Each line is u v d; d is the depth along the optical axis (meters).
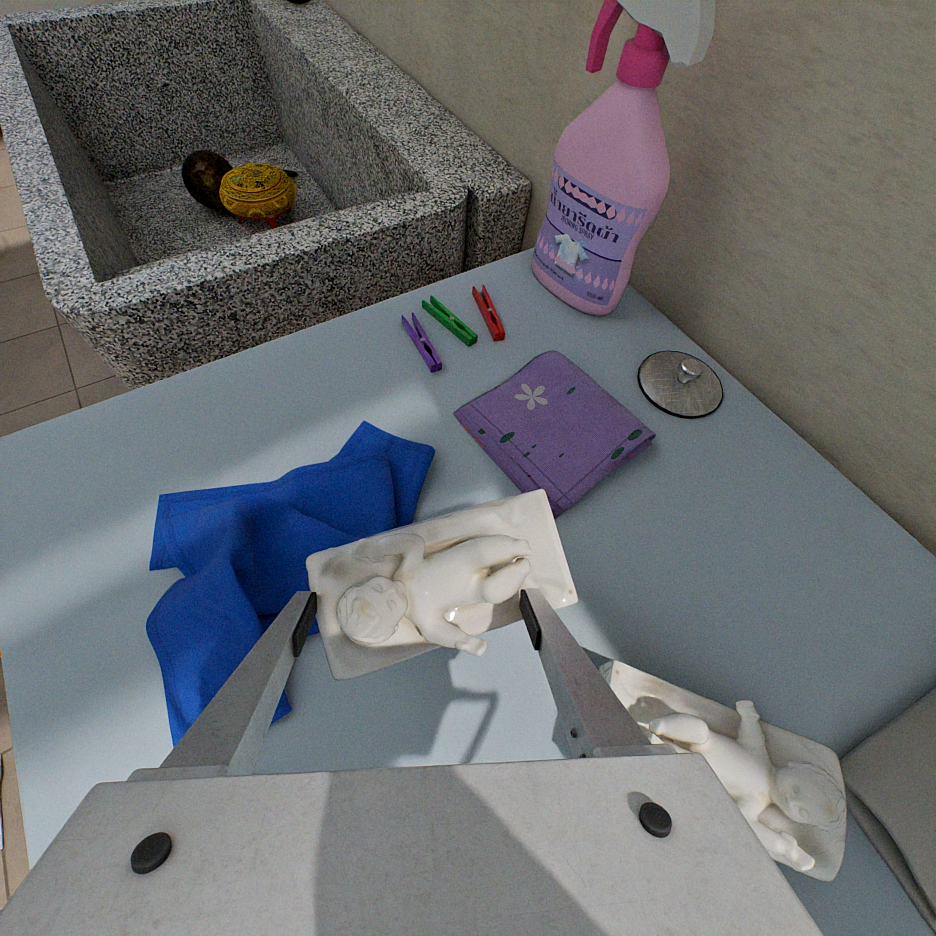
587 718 0.140
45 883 0.077
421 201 0.566
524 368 0.422
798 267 0.384
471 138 0.651
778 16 0.325
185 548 0.323
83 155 0.860
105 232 0.669
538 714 0.292
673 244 0.474
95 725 0.275
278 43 0.834
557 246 0.451
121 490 0.351
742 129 0.375
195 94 0.929
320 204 0.974
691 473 0.391
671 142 0.430
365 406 0.405
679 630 0.324
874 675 0.317
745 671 0.313
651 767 0.103
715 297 0.460
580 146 0.378
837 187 0.339
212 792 0.094
